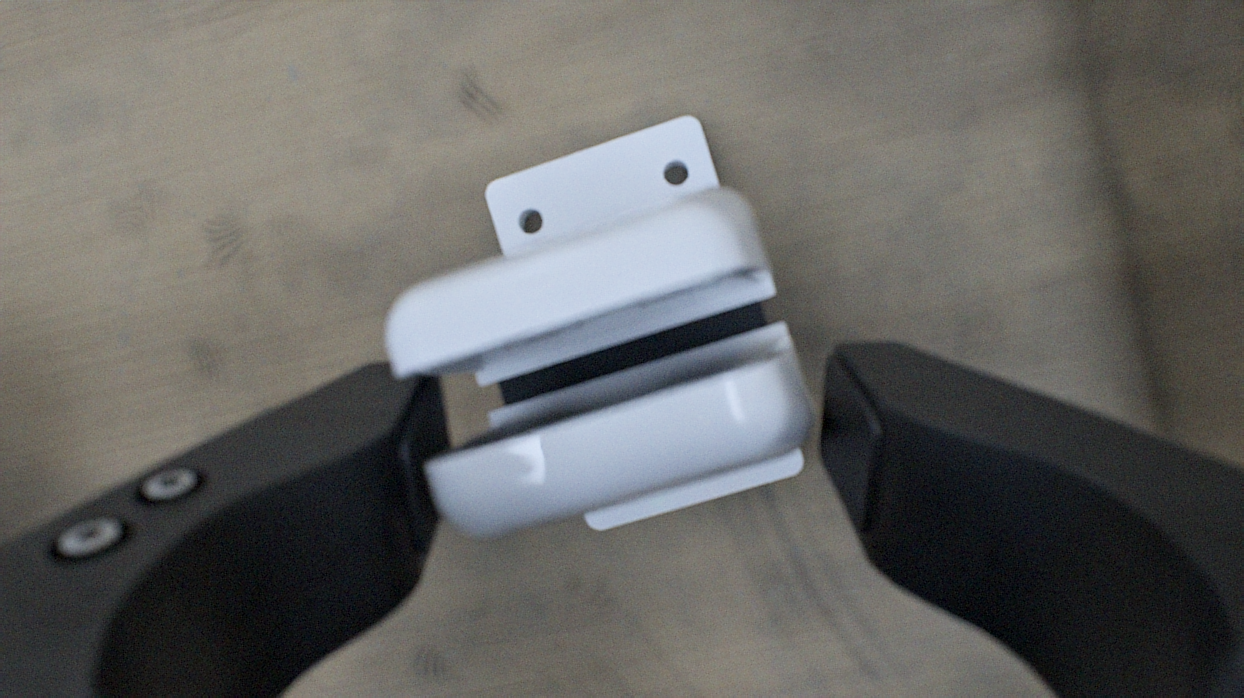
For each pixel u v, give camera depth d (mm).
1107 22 163
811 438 173
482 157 177
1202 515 61
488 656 182
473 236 178
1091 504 67
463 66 177
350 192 181
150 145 185
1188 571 56
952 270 168
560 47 175
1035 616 75
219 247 184
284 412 85
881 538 87
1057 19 164
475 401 180
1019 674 170
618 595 178
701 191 80
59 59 186
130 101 185
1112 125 164
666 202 76
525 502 71
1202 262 163
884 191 169
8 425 192
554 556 179
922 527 82
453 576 182
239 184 183
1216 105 162
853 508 92
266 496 70
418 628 183
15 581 58
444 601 182
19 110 188
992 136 167
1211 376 164
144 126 185
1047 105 165
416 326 71
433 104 178
